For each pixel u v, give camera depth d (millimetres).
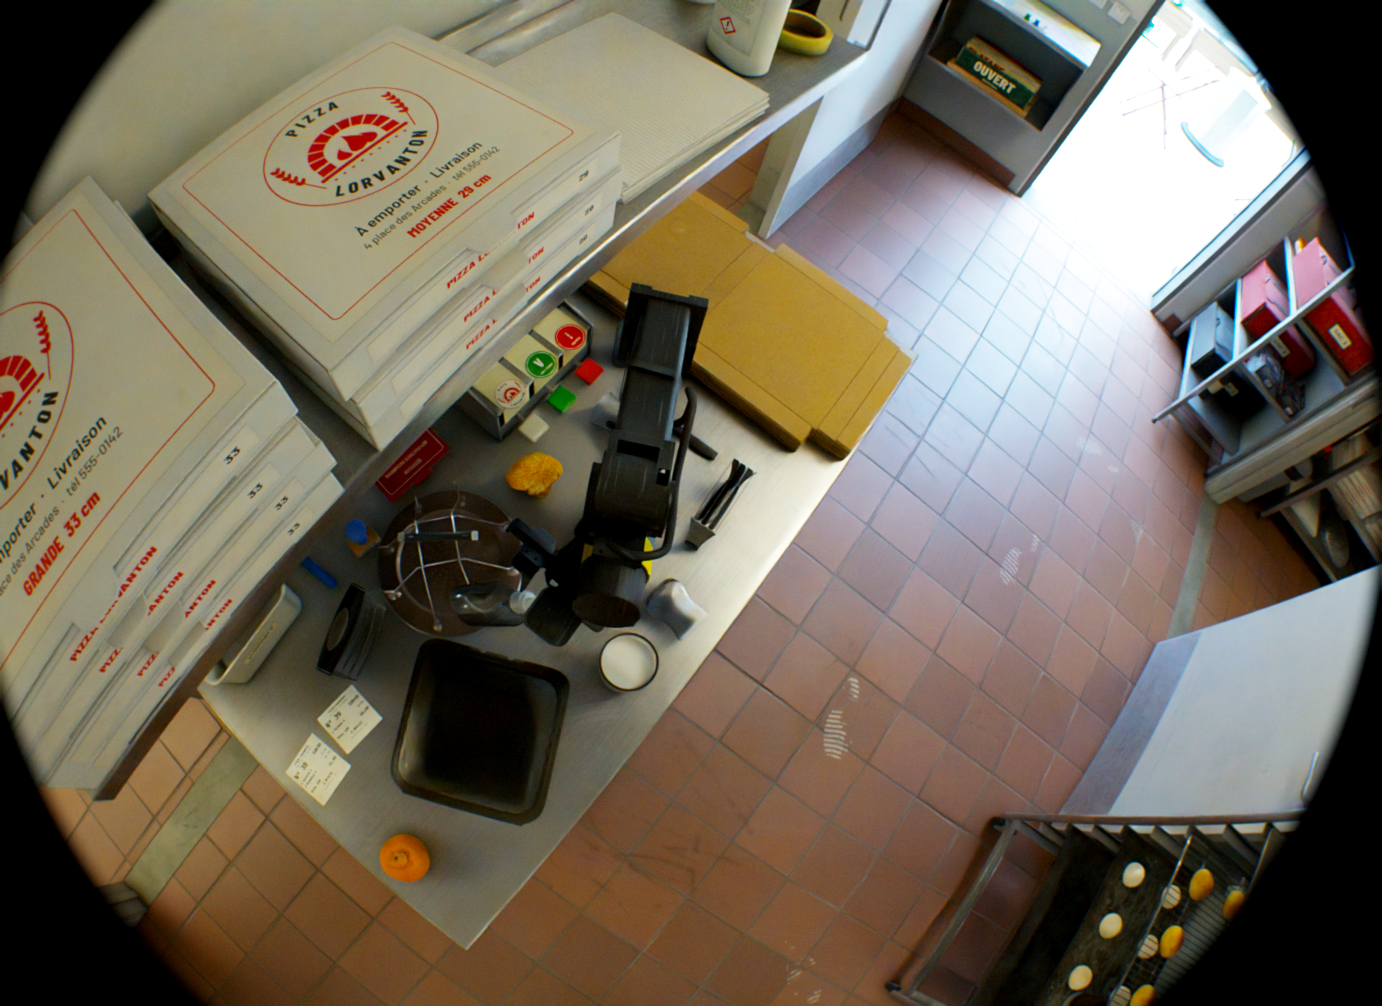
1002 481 2282
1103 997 1045
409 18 588
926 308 2520
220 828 1450
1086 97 2305
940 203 2795
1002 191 2947
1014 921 1696
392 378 442
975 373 2444
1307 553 2524
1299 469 2123
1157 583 2252
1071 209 3033
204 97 445
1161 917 1135
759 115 712
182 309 340
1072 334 2648
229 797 1492
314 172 442
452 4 622
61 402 302
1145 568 2266
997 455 2320
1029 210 2933
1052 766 1916
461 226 440
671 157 631
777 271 1235
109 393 311
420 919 1482
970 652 2022
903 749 1874
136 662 335
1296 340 1961
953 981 1601
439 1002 1392
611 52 682
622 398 634
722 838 1707
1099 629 2131
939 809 1817
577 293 1198
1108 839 1310
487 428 1055
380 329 406
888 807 1801
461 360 523
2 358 302
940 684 1969
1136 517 2348
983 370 2457
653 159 618
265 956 1331
